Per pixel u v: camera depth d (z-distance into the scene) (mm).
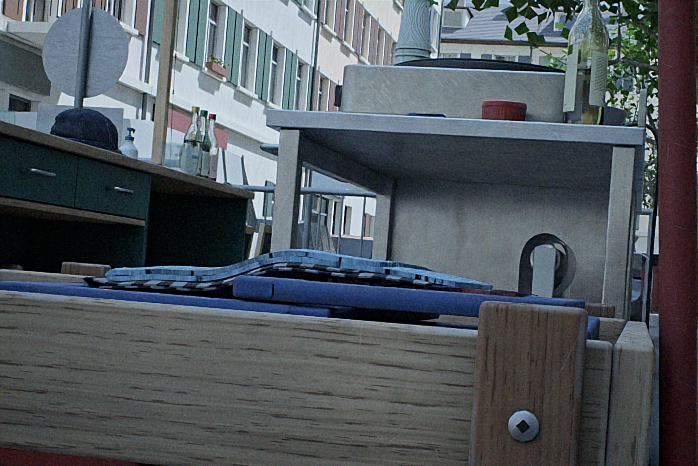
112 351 548
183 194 5266
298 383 531
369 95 2318
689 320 769
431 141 2256
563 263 2328
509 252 3030
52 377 554
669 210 773
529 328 493
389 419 522
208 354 540
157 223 5300
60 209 3564
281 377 533
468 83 2282
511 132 2132
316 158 2415
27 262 4255
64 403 552
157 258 5293
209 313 541
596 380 506
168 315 544
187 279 708
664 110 778
